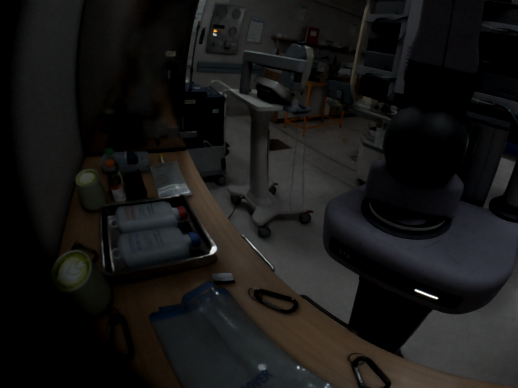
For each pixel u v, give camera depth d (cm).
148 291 10.9
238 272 28.8
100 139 29.2
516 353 51.4
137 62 42.0
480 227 30.7
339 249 27.2
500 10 120.9
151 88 48.9
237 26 344.3
